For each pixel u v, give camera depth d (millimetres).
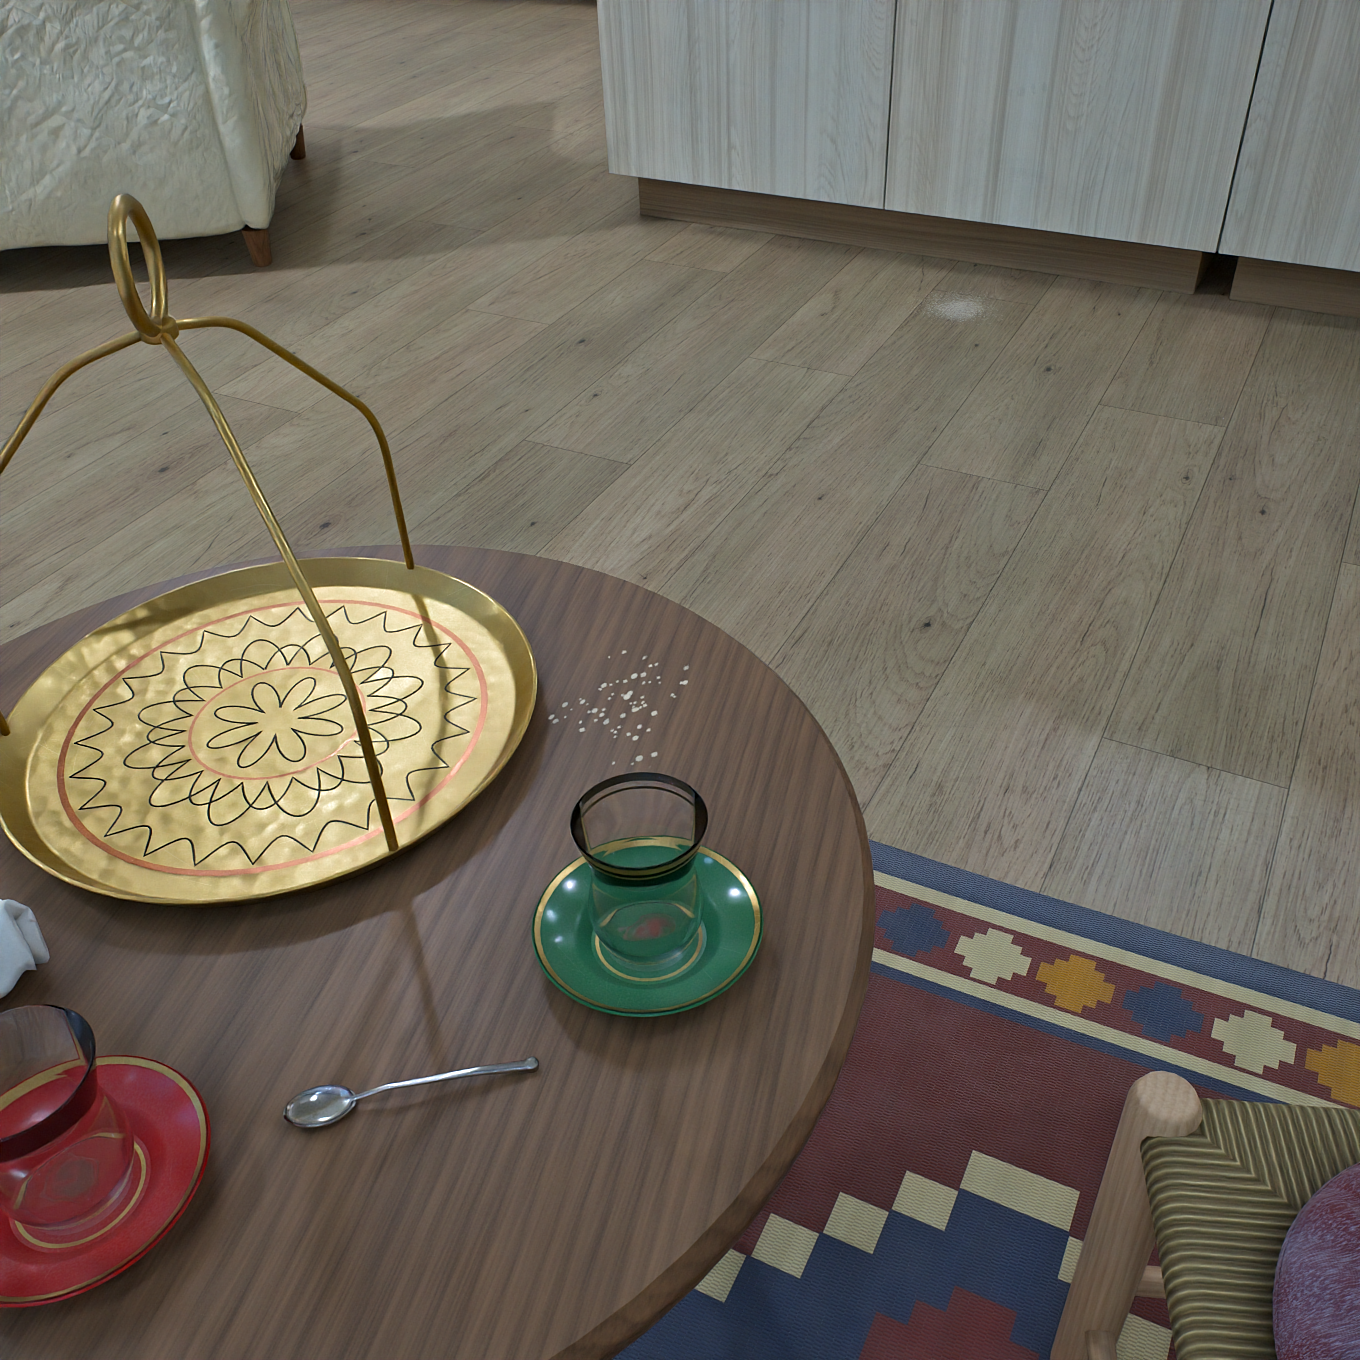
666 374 2160
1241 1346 589
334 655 599
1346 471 1836
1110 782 1363
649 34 2455
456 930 648
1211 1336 592
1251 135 2084
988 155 2293
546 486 1887
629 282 2477
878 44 2271
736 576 1688
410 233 2730
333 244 2696
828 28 2295
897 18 2232
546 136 3235
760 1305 946
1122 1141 701
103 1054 598
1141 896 1240
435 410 2089
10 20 2249
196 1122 550
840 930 638
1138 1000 1142
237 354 2286
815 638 1577
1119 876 1260
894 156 2371
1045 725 1437
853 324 2288
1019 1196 1004
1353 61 1963
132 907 668
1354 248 2108
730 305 2373
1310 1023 1117
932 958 1187
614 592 873
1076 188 2255
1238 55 2029
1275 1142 666
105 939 651
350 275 2558
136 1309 504
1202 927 1207
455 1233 524
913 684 1501
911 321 2289
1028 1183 1012
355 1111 569
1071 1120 1053
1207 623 1571
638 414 2052
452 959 633
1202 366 2110
